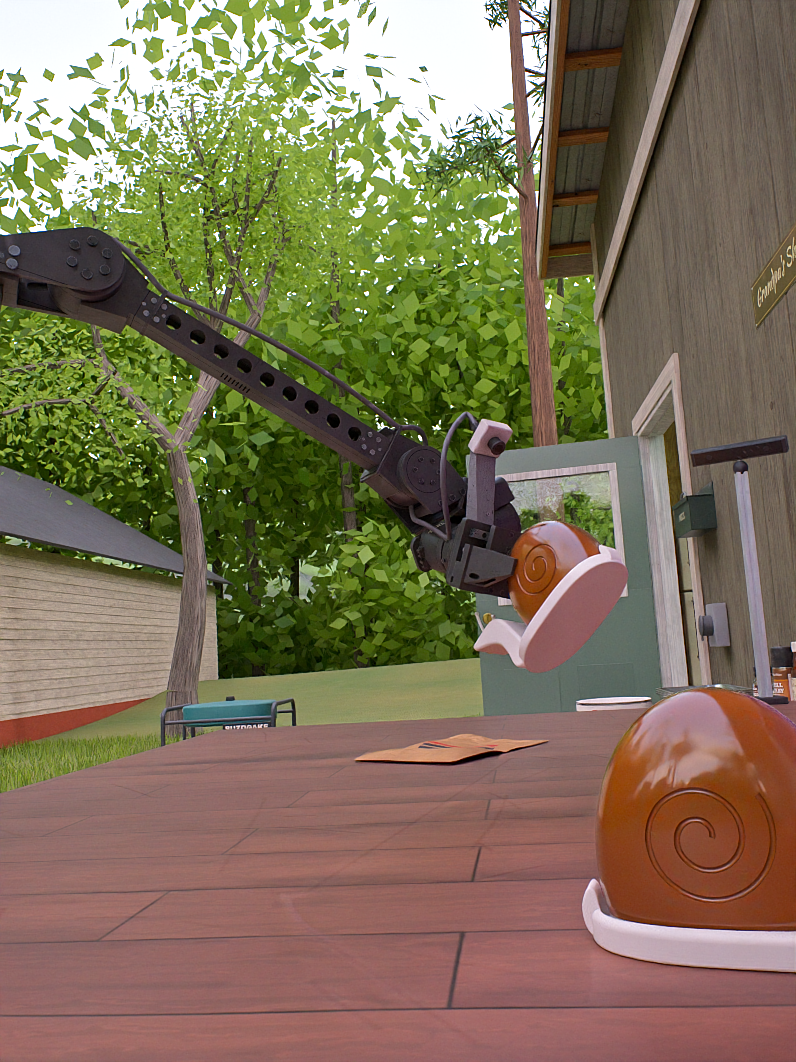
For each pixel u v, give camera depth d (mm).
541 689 4778
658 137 3877
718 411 3233
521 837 627
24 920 493
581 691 4720
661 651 4689
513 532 921
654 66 3856
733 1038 299
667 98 3531
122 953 426
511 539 921
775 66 2398
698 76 3166
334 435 949
